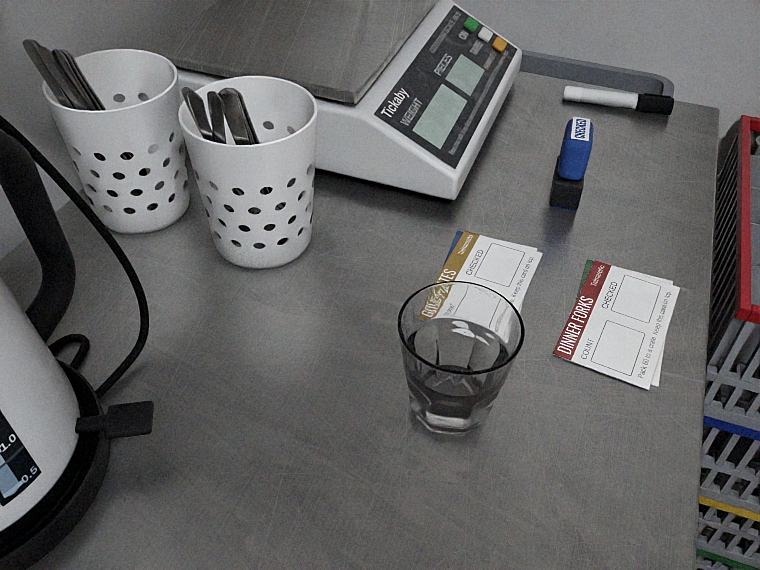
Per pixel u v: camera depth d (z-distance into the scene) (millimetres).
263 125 713
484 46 832
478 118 744
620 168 766
